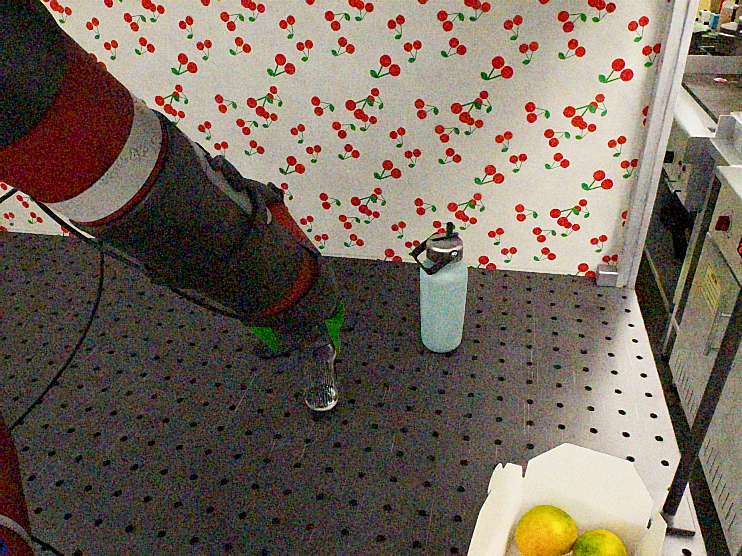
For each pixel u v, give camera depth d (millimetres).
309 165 1391
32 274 1486
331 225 1464
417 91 1250
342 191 1409
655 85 1135
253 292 496
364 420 1032
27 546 464
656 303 2760
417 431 1007
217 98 1350
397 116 1287
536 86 1195
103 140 335
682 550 810
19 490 510
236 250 446
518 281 1385
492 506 718
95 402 1091
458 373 1126
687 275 2197
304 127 1344
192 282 452
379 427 1017
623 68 1145
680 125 2094
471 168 1314
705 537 1753
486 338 1211
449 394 1079
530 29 1143
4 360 1202
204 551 831
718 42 3001
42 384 1137
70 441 1012
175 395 1100
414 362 1157
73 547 841
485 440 985
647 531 752
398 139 1314
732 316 665
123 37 1319
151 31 1298
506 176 1307
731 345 677
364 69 1248
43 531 864
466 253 1428
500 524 771
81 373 1161
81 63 322
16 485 509
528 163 1282
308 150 1371
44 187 336
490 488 693
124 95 353
